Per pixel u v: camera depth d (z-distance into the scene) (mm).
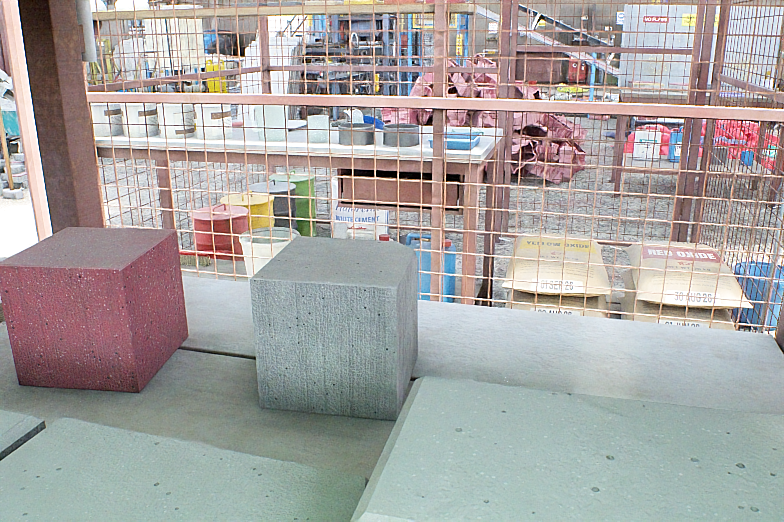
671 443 232
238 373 532
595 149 7361
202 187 5588
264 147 2253
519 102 1933
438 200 2113
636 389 505
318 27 10315
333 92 8583
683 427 241
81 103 702
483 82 6122
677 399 490
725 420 245
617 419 247
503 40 3704
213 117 2330
